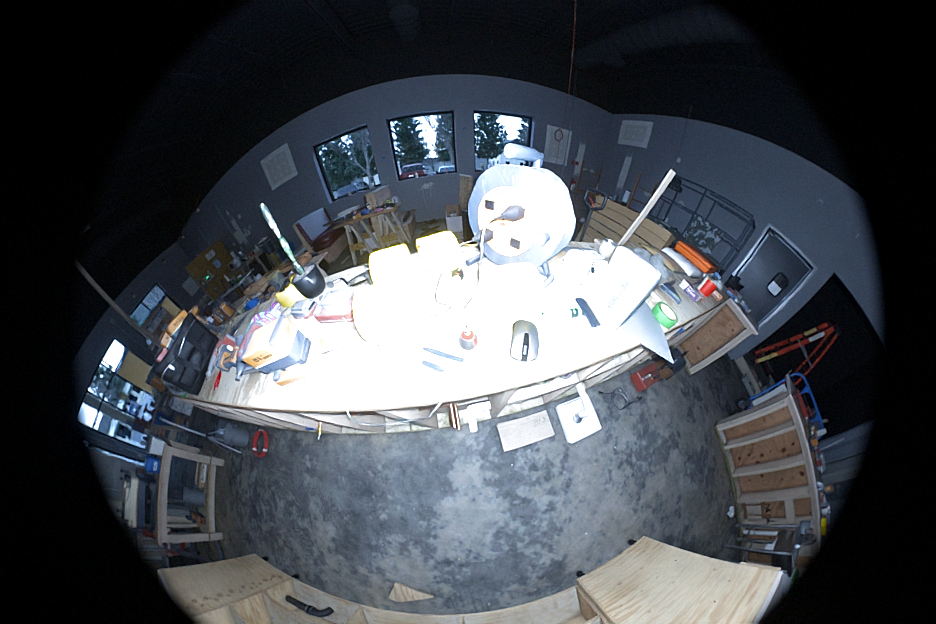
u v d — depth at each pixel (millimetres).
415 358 343
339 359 337
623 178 2415
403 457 909
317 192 2228
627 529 450
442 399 286
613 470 765
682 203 1410
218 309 566
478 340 369
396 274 402
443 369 316
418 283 500
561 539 530
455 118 1903
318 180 2039
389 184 2740
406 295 365
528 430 964
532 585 325
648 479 643
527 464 885
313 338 323
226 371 256
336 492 672
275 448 736
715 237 865
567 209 309
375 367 308
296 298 454
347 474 776
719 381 933
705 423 729
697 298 453
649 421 924
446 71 1029
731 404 695
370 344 365
